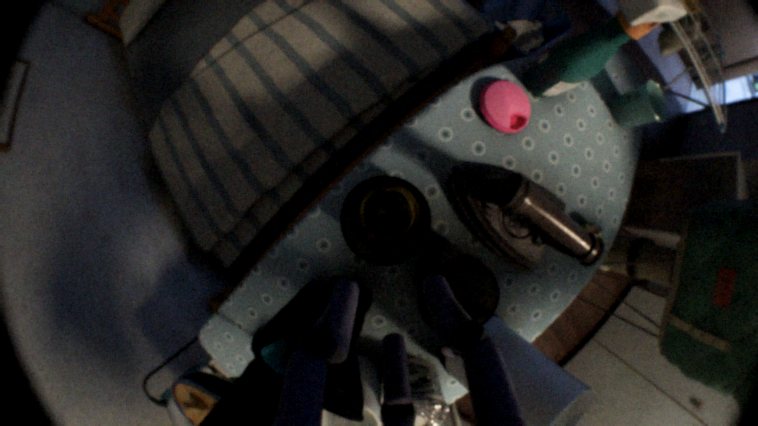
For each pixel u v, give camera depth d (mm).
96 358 158
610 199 287
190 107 604
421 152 282
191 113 605
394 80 611
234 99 606
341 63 605
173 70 694
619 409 589
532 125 281
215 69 599
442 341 82
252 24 623
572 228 175
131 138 631
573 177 285
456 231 286
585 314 1209
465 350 71
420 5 598
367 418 237
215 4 680
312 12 596
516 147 283
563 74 207
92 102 421
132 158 599
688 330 174
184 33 684
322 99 610
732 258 111
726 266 121
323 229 285
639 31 104
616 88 279
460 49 669
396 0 597
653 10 70
